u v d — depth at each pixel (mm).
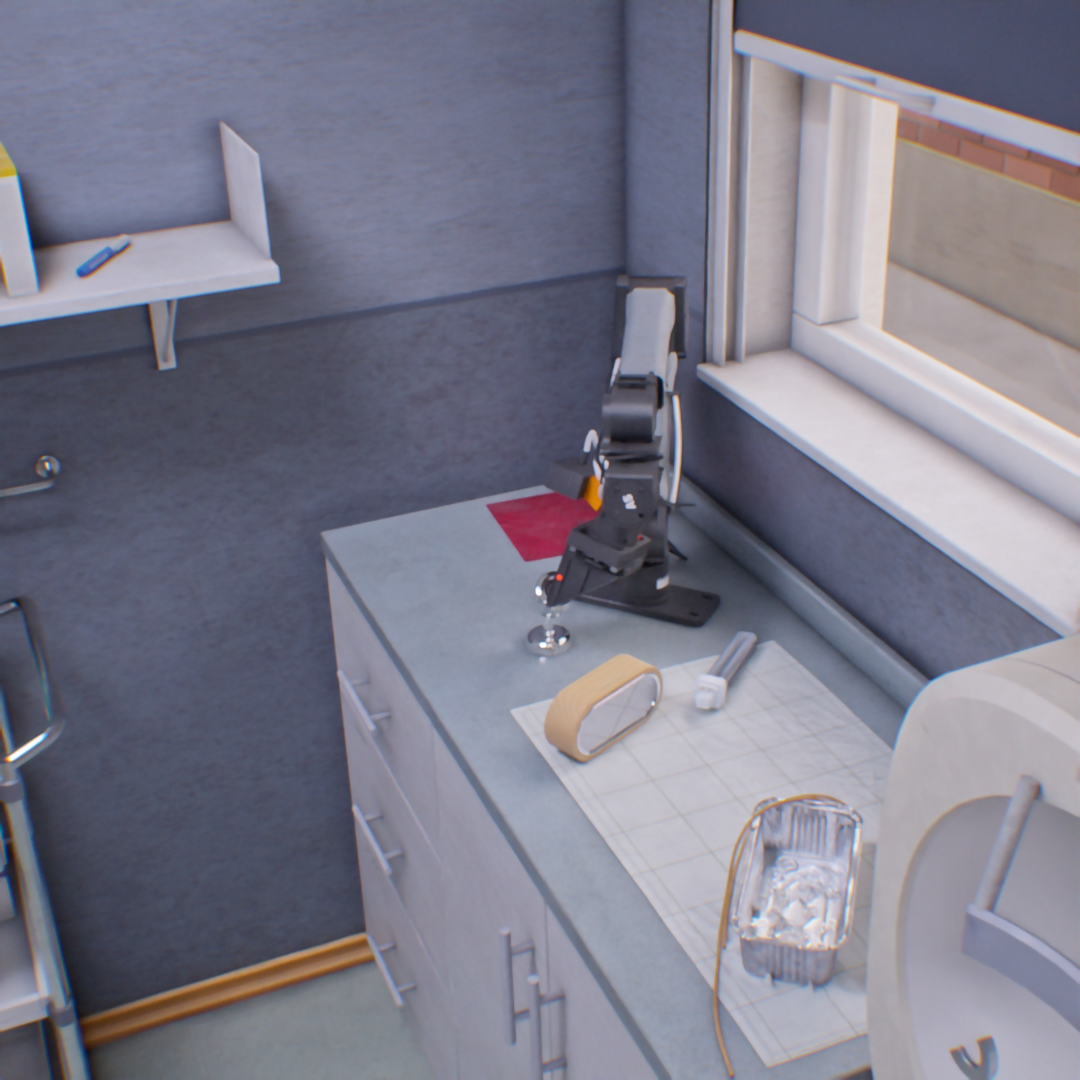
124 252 1986
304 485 2308
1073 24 1416
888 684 1857
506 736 1816
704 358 2194
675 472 1992
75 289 1860
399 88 2113
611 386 1823
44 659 1965
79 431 2141
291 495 2306
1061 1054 1142
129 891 2489
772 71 2040
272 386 2223
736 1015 1415
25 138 1956
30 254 1827
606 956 1489
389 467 2350
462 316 2292
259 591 2353
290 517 2321
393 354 2275
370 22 2061
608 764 1759
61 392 2109
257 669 2409
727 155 2032
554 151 2239
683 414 2282
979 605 1691
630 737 1804
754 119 2060
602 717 1757
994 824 1067
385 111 2119
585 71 2206
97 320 2087
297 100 2067
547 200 2267
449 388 2333
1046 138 1467
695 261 2146
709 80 2017
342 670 2217
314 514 2334
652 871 1594
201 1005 2624
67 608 2244
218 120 2038
